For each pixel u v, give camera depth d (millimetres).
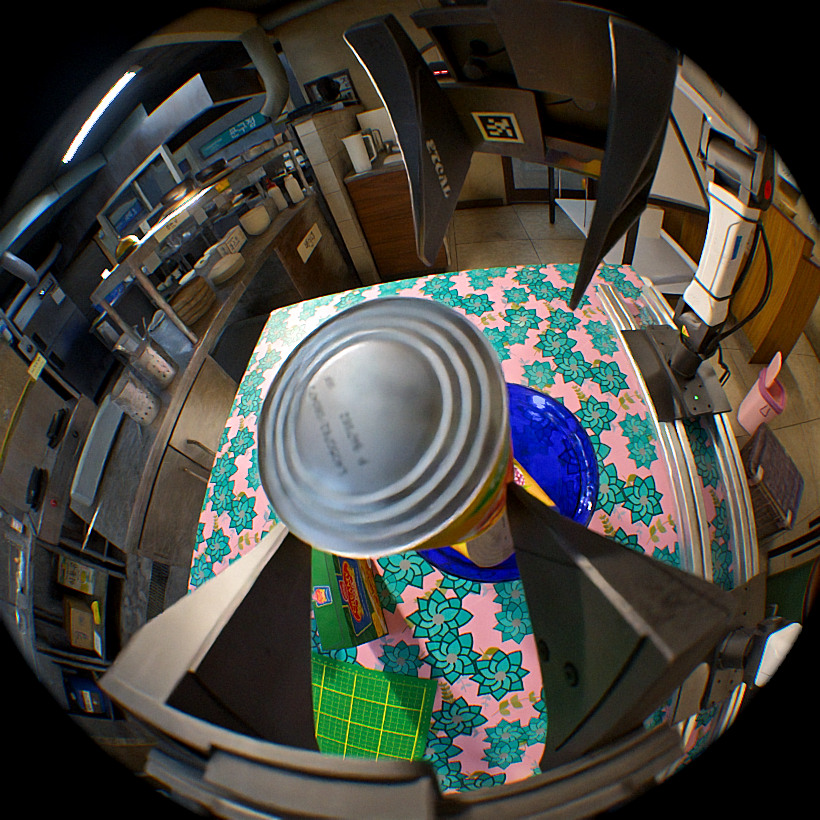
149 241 531
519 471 337
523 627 320
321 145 1157
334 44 1104
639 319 524
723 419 327
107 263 3128
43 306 1668
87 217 1634
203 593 51
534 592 73
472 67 66
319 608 281
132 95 624
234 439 619
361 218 1631
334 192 1415
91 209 1572
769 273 149
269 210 1221
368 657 341
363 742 255
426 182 104
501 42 51
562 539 61
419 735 253
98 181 1318
